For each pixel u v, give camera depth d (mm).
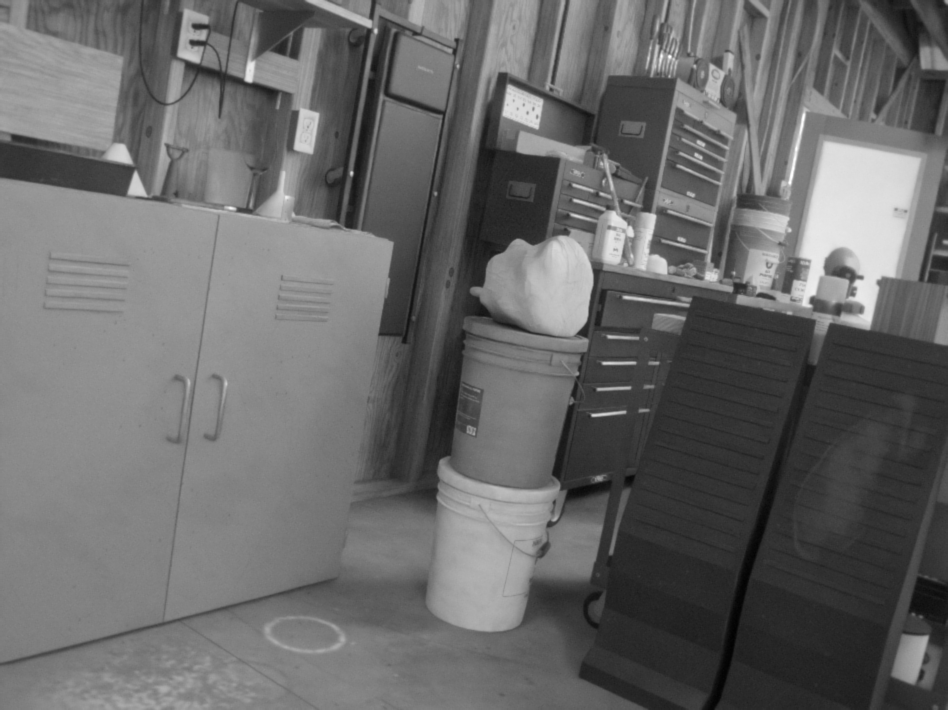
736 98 5102
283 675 1854
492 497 2175
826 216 5839
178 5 2187
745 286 4451
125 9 2163
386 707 1804
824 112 6086
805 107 5770
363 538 2760
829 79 6302
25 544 1661
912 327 1927
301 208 2747
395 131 2779
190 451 1922
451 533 2242
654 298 3325
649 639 2044
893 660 1862
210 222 1839
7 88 1886
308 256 2071
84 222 1622
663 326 2247
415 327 3295
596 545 3102
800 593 1841
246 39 2458
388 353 3208
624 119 3610
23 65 1902
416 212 2937
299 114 2493
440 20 3050
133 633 1909
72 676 1696
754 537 1958
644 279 3277
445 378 3503
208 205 1926
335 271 2148
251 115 2527
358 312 2241
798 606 1842
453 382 3549
